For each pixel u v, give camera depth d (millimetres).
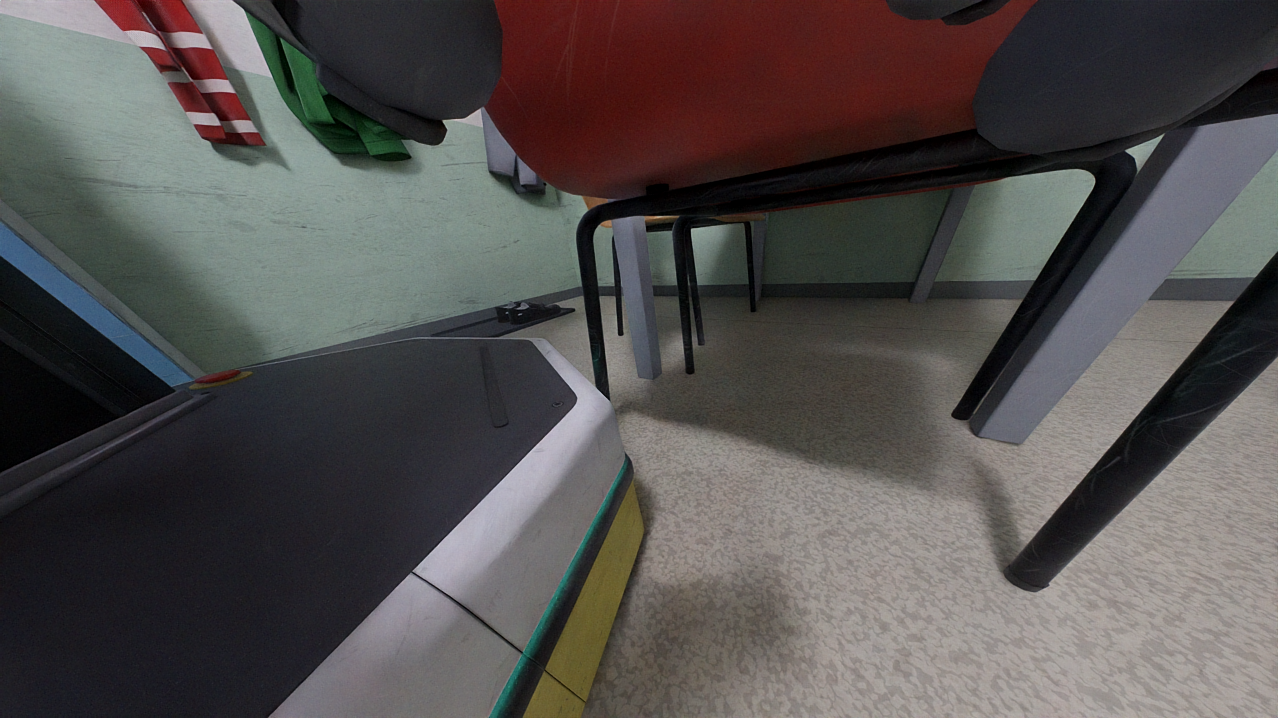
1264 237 772
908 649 233
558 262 1880
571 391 230
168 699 80
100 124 704
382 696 82
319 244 1031
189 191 814
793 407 558
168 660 89
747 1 120
